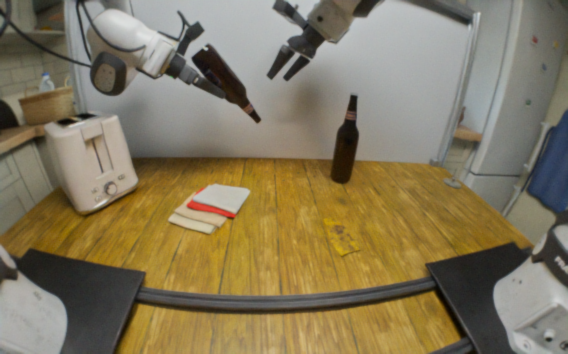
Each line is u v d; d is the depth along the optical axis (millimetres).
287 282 304
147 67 309
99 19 242
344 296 269
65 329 149
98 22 243
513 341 159
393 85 607
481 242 379
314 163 682
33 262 207
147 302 234
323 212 463
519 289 190
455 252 358
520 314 170
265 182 559
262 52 536
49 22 734
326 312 262
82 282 214
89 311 182
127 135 603
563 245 141
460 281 268
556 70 655
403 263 340
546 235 176
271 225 416
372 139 696
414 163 754
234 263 327
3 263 101
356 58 561
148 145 630
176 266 305
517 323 168
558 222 160
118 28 267
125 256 301
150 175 548
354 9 290
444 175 682
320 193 530
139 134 608
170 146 642
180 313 238
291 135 666
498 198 1086
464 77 569
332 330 239
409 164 740
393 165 718
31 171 600
